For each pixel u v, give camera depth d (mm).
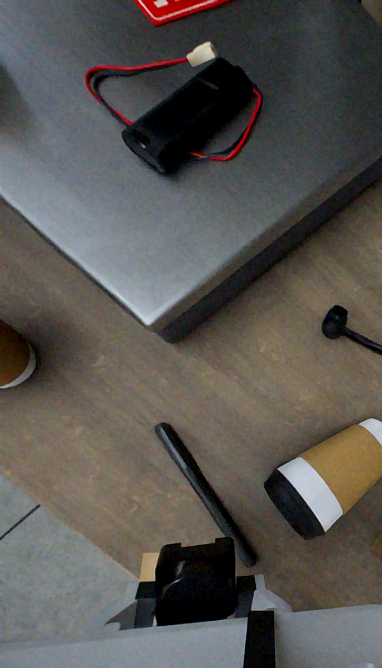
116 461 292
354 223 379
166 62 253
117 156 248
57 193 235
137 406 301
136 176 250
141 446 298
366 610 196
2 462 271
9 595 923
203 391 317
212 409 317
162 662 142
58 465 280
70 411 287
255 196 272
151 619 188
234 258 264
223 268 262
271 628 166
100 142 246
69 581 961
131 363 304
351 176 311
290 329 345
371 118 310
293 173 283
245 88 269
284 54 294
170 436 296
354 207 382
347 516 338
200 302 282
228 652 153
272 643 155
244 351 331
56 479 279
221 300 308
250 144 276
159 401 306
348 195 350
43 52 244
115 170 247
